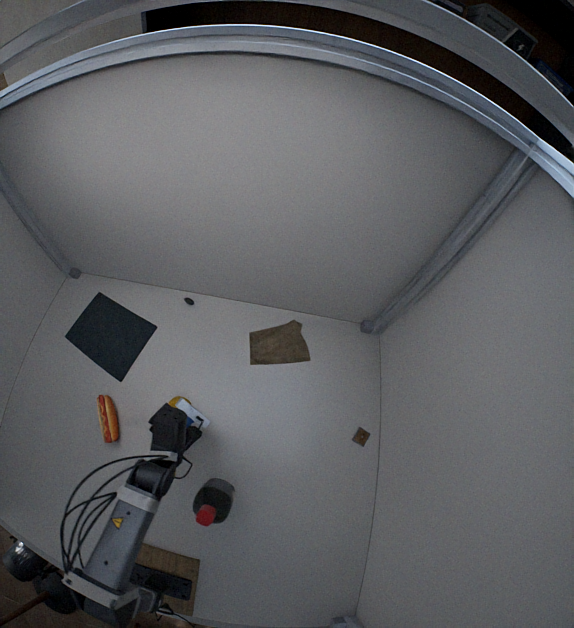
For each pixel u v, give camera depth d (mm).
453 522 274
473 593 143
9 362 519
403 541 368
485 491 244
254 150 370
